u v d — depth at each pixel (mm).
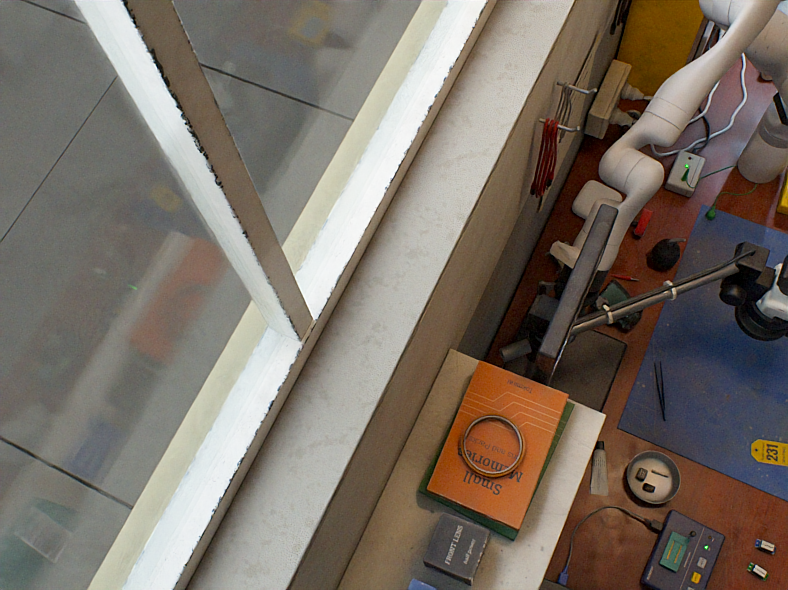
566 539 1612
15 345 2745
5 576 2455
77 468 2565
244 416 902
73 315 2770
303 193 2883
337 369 949
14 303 2806
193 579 871
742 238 1825
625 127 1920
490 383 1186
